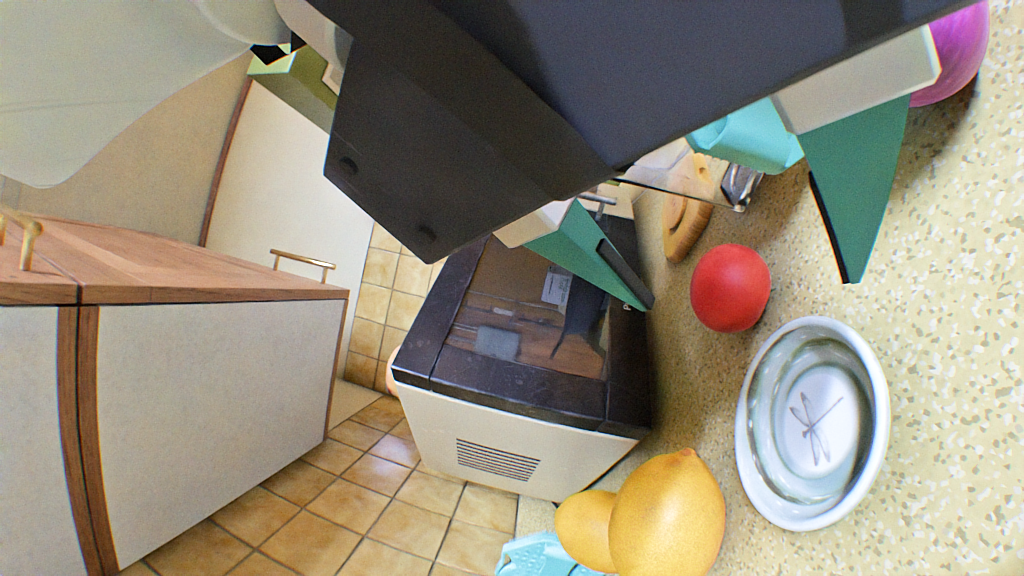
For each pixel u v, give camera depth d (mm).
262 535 355
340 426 731
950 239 70
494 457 435
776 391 148
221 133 1105
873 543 70
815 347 126
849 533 82
